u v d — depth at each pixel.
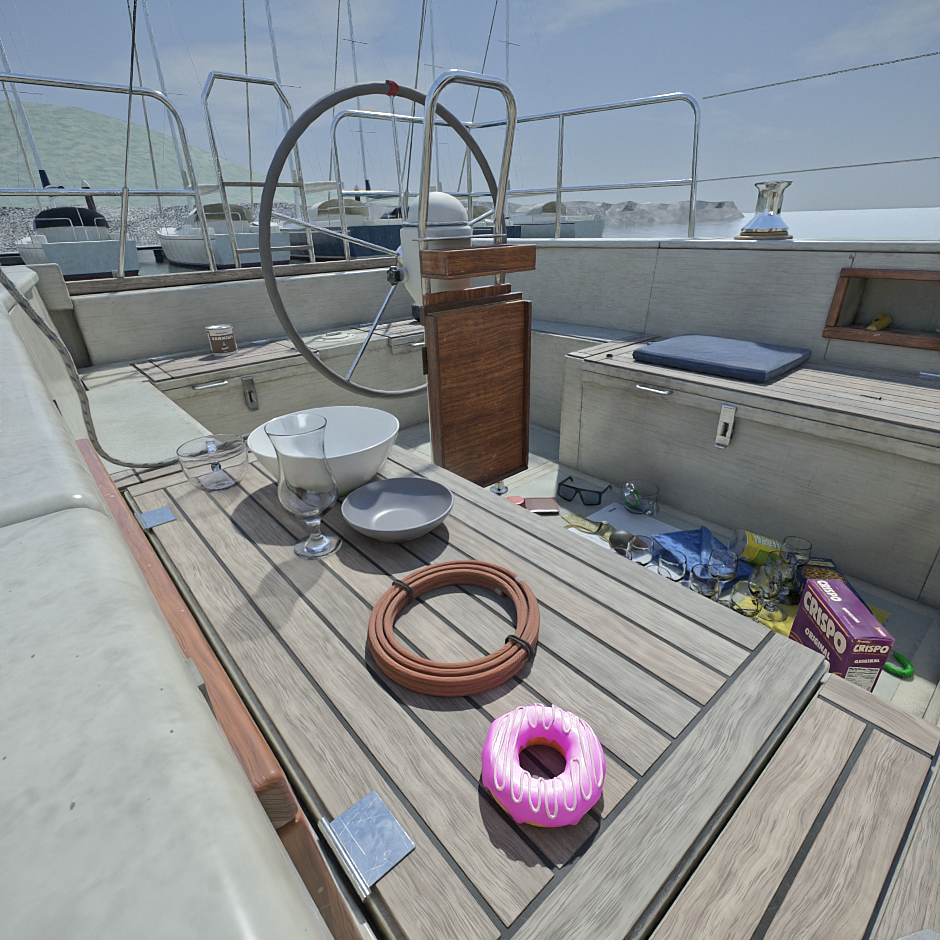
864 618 0.901
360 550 0.770
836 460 1.294
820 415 1.275
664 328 2.061
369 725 0.500
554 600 0.655
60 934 0.075
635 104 2.195
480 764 0.461
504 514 0.849
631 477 1.780
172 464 1.070
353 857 0.394
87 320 1.826
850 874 0.377
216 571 0.731
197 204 1.982
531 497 1.773
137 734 0.104
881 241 1.520
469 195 2.759
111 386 1.625
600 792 0.417
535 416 2.391
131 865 0.083
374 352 2.175
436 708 0.515
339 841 0.402
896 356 1.544
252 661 0.578
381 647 0.573
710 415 1.503
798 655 0.563
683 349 1.638
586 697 0.522
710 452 1.537
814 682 0.541
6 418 0.285
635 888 0.373
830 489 1.325
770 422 1.368
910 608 1.232
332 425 1.045
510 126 1.326
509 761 0.428
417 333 2.270
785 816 0.414
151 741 0.103
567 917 0.359
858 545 1.315
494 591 0.671
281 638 0.611
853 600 0.943
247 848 0.087
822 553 1.386
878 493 1.248
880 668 0.882
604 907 0.363
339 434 1.045
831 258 1.612
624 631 0.603
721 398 1.446
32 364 0.432
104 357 1.891
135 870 0.082
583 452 1.908
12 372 0.380
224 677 0.213
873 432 1.204
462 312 1.391
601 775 0.421
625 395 1.699
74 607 0.140
